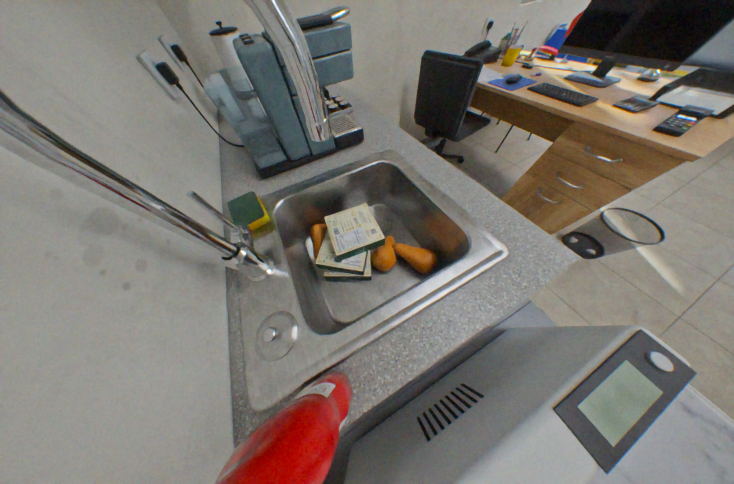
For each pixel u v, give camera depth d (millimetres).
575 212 1003
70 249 154
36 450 103
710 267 1058
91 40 285
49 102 190
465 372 324
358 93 1273
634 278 1061
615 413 165
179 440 164
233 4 762
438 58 1042
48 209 152
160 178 289
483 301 267
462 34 1299
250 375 238
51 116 185
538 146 1824
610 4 871
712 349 858
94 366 137
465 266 297
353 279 466
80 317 141
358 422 343
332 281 475
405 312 264
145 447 142
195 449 172
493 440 173
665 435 172
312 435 110
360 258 427
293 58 128
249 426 213
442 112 1196
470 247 317
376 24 1032
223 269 334
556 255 296
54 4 251
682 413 179
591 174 885
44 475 102
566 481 148
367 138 552
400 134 549
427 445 215
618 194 835
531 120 1401
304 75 137
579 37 990
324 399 143
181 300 228
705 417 176
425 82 1171
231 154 570
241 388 234
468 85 978
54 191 161
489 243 316
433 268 425
